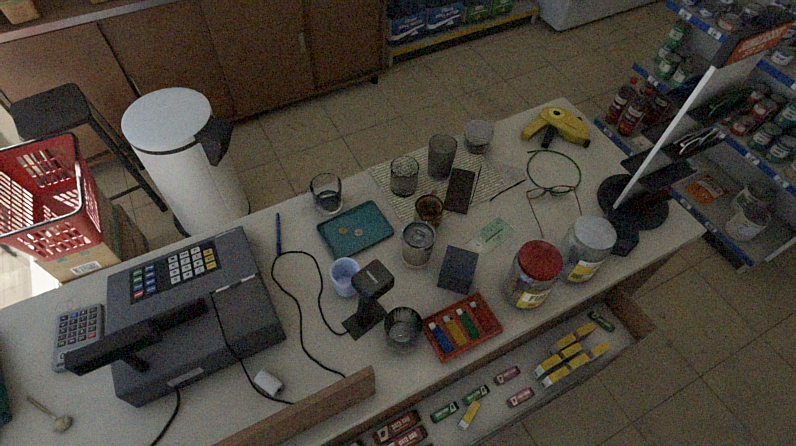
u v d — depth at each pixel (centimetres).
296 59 254.9
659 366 197.8
